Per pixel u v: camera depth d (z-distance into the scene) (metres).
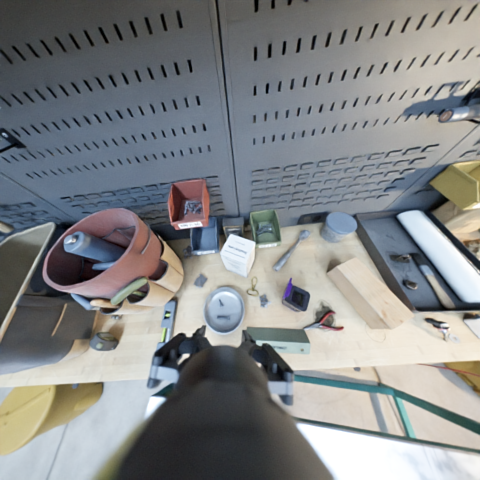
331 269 0.600
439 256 0.537
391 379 1.050
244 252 0.511
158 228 0.681
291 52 0.269
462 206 0.467
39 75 0.273
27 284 0.423
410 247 0.609
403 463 0.411
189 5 0.224
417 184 0.555
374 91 0.322
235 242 0.537
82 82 0.284
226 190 0.522
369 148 0.428
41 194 0.488
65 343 0.469
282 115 0.348
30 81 0.278
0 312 0.489
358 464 0.418
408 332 0.468
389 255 0.601
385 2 0.232
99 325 0.585
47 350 0.425
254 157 0.429
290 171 0.475
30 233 0.560
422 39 0.266
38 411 0.878
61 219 0.592
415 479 0.396
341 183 0.528
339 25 0.248
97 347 0.487
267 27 0.245
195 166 0.440
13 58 0.255
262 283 0.602
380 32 0.256
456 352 0.431
